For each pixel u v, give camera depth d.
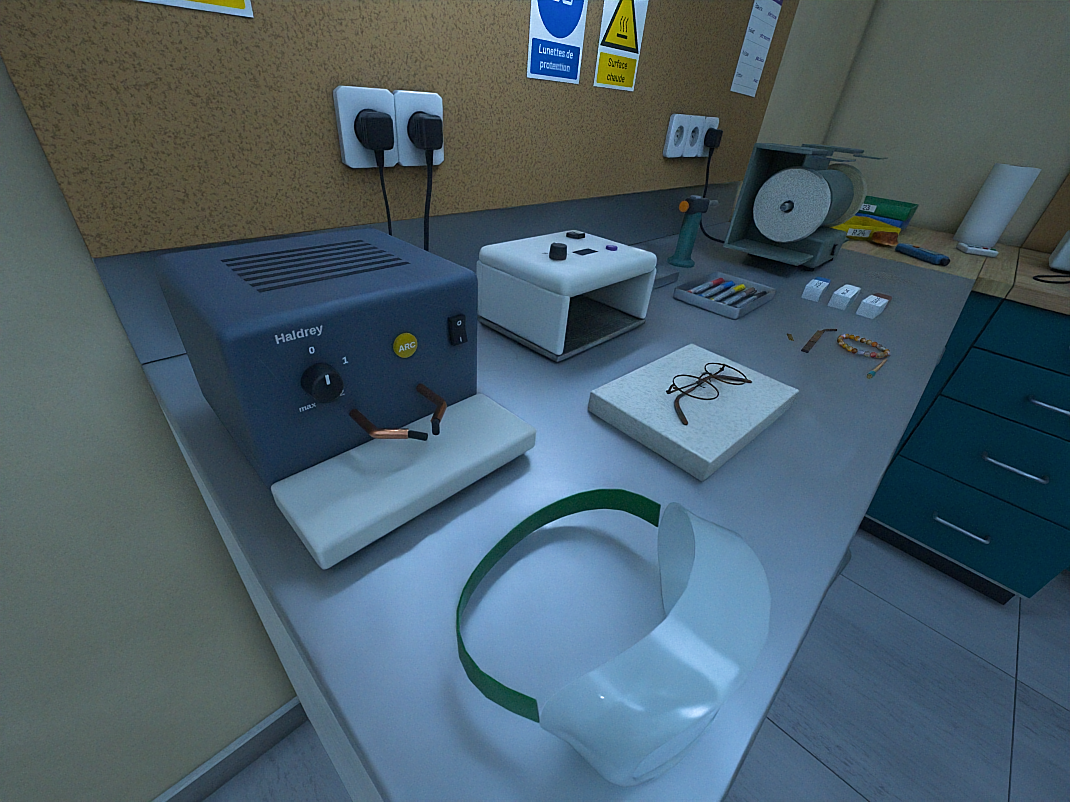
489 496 0.371
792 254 0.970
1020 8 1.287
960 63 1.407
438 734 0.231
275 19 0.436
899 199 1.626
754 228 1.043
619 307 0.690
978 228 1.403
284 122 0.479
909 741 1.043
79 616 0.567
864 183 1.060
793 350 0.652
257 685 0.850
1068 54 1.257
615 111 0.825
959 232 1.454
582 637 0.279
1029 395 1.119
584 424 0.464
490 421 0.406
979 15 1.345
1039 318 1.060
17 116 0.361
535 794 0.213
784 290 0.880
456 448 0.372
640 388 0.483
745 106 1.150
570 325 0.637
